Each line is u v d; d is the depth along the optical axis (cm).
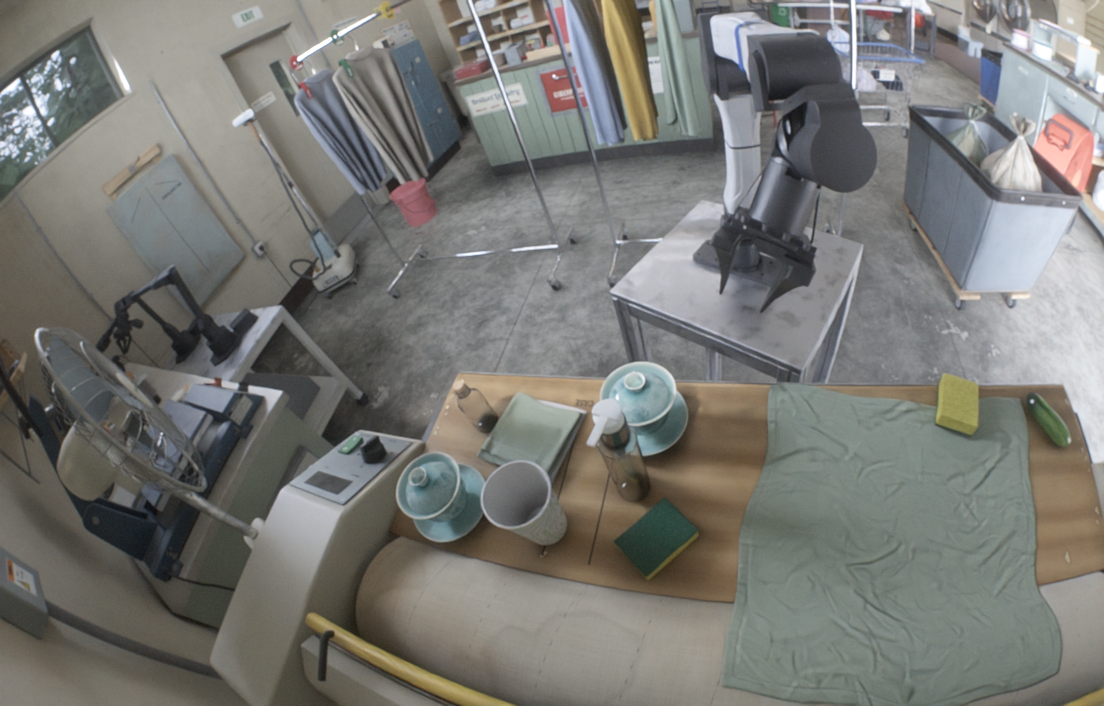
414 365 221.5
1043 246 107.4
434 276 275.5
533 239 271.7
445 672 40.2
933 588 32.0
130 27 130.3
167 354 204.1
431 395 203.3
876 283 174.7
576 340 202.1
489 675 38.2
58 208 121.4
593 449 57.4
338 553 47.4
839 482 44.4
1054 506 29.9
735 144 57.1
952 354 138.7
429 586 45.8
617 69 137.2
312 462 97.6
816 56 27.5
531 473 47.6
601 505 51.7
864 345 156.1
